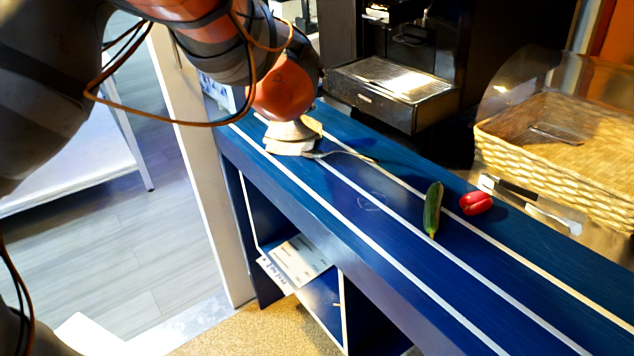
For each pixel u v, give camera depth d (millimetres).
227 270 1706
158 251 2185
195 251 2162
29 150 412
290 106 756
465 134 1156
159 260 2131
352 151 1092
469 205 840
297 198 954
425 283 729
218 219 1562
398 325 765
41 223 2462
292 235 1575
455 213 869
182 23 462
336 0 1208
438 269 752
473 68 997
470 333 645
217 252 1632
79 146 2707
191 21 462
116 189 2684
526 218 839
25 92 386
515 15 997
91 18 463
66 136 440
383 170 1011
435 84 1036
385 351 1163
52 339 539
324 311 1287
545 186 912
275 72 750
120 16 6602
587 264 733
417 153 1099
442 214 869
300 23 2020
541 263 743
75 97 411
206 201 1495
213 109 3536
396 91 1025
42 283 2070
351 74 1136
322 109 1310
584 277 712
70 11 432
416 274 747
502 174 995
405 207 897
